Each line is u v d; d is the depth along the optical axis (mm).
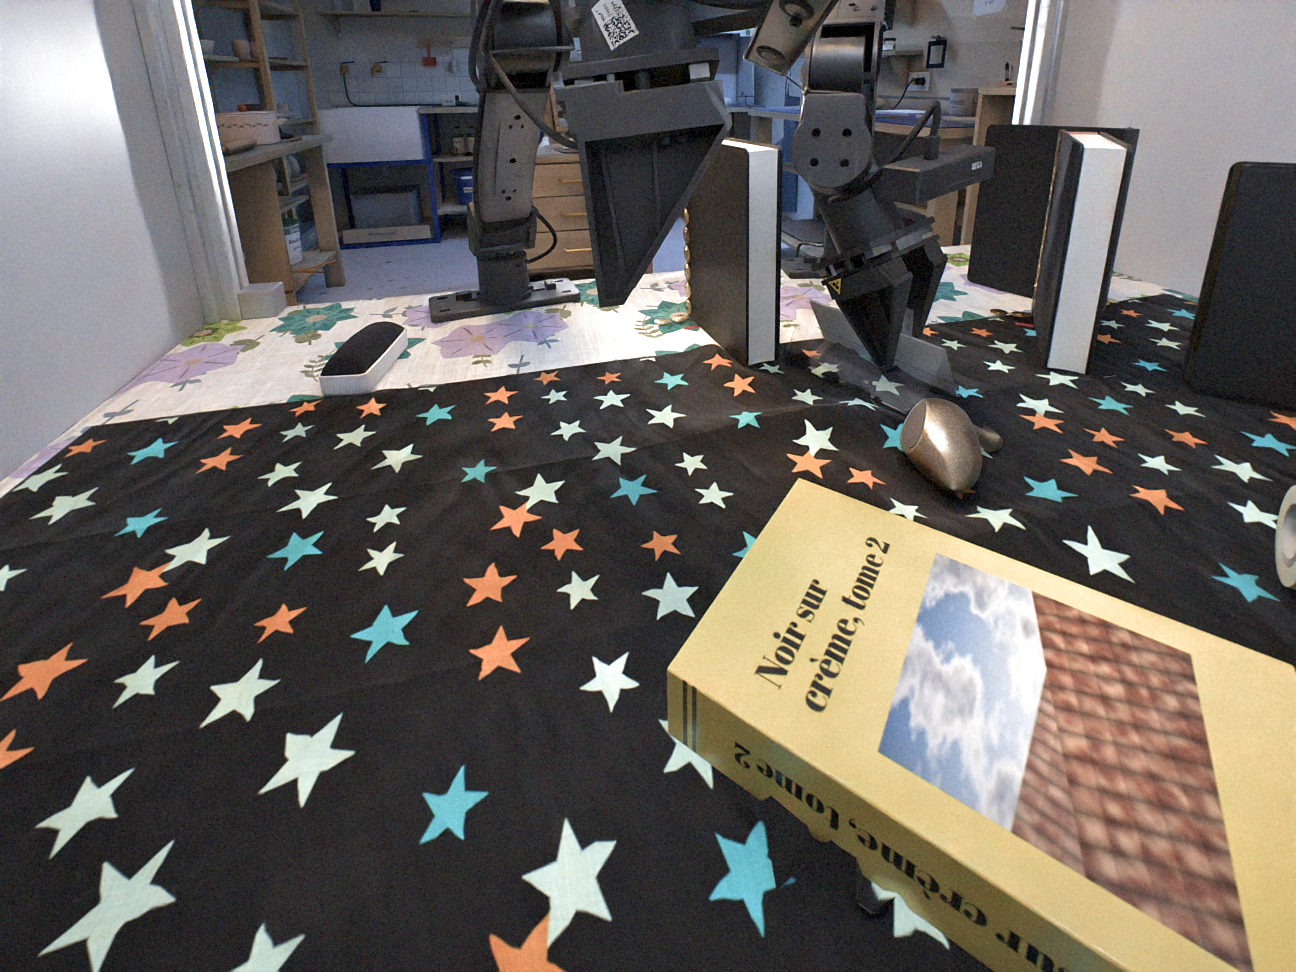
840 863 209
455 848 220
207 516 393
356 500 407
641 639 302
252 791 239
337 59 4086
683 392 543
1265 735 219
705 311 666
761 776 229
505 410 518
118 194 584
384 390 547
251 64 2912
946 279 842
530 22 511
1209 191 737
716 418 491
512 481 424
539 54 524
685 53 262
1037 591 282
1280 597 321
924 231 522
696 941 196
